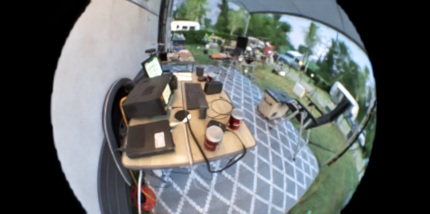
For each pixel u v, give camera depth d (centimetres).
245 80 280.4
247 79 290.5
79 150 9.1
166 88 44.6
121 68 48.5
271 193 74.0
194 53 458.4
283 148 122.7
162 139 34.5
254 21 636.4
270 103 149.3
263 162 104.7
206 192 74.4
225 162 101.6
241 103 188.7
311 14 54.7
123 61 49.6
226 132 47.4
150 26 91.1
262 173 93.7
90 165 12.9
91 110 21.2
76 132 9.7
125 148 27.4
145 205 45.0
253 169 97.5
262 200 68.7
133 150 27.8
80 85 12.5
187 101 57.2
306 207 45.2
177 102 57.7
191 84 72.6
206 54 465.3
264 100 164.3
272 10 134.2
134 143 30.0
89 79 18.2
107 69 32.0
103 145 26.2
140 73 86.3
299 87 293.1
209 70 292.2
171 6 159.0
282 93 162.6
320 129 171.9
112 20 19.1
